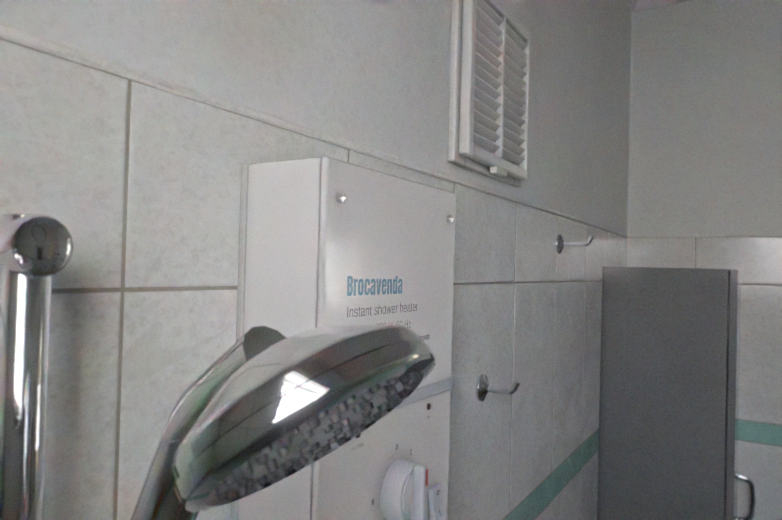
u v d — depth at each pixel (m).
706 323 1.485
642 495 1.551
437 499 0.584
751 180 1.757
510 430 1.026
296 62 0.540
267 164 0.465
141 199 0.404
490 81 0.878
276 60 0.518
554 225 1.231
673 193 1.865
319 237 0.437
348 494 0.465
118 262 0.390
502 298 0.984
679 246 1.851
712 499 1.468
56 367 0.357
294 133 0.537
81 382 0.370
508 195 0.993
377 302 0.496
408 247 0.539
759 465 1.726
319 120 0.570
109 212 0.384
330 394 0.155
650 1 1.901
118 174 0.389
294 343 0.174
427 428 0.576
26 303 0.279
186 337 0.438
